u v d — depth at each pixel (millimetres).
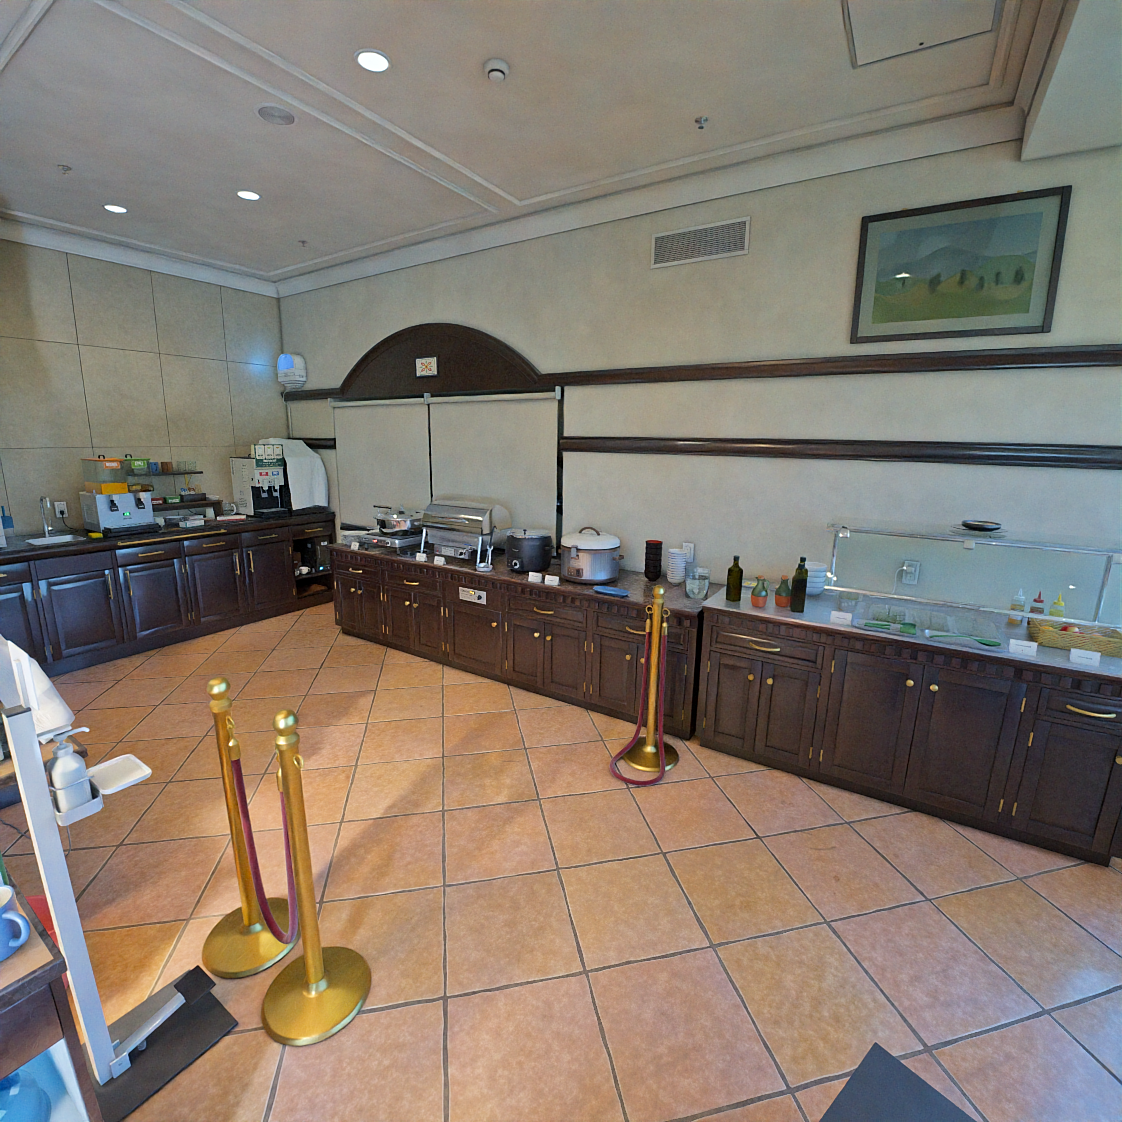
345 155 2895
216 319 4984
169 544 4270
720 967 1753
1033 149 2275
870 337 2801
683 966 1756
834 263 2852
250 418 5366
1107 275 2298
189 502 4717
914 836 2354
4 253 3728
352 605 4551
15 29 1900
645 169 3009
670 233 3275
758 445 3196
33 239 3836
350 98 2393
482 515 3853
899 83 2214
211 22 1907
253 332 5283
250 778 2705
